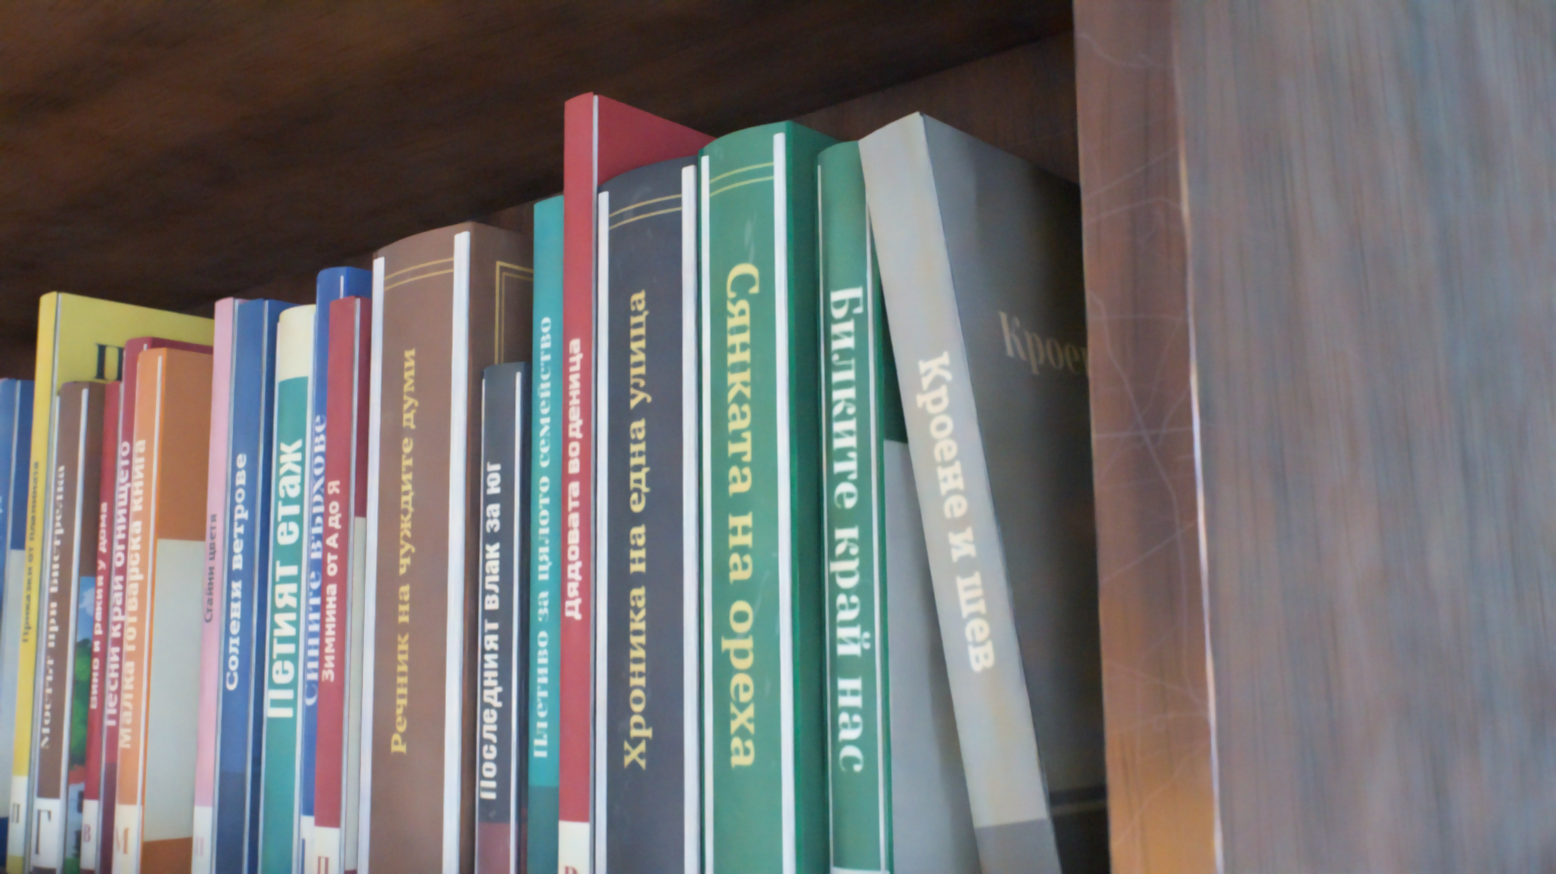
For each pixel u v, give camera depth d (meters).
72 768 0.592
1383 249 0.296
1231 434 0.233
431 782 0.443
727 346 0.381
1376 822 0.262
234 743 0.516
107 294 0.979
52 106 0.655
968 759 0.325
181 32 0.581
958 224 0.352
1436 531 0.303
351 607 0.476
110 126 0.680
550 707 0.420
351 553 0.478
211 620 0.532
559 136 0.700
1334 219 0.277
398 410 0.471
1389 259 0.299
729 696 0.369
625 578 0.401
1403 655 0.281
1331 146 0.280
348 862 0.465
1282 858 0.231
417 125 0.683
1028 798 0.315
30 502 0.645
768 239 0.378
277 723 0.505
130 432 0.595
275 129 0.686
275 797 0.501
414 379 0.467
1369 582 0.271
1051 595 0.338
